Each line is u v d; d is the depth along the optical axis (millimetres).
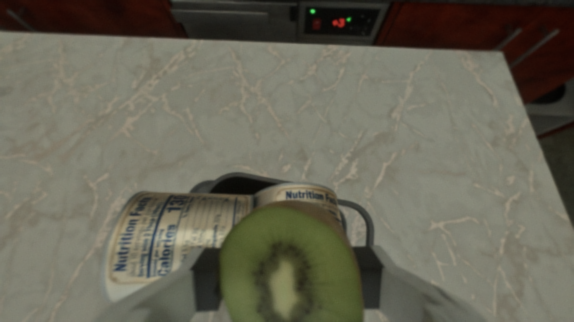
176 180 393
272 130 430
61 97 458
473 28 572
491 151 413
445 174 397
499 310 321
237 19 551
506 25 558
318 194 165
